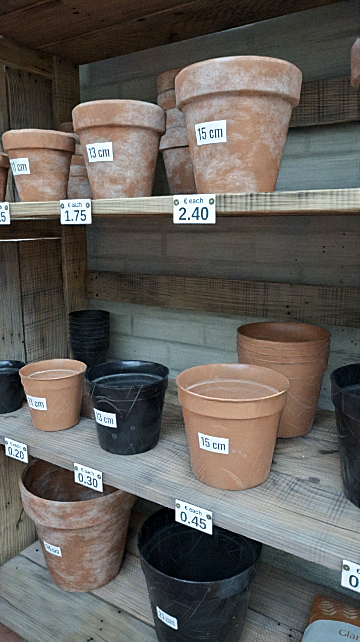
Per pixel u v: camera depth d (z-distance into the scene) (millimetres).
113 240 1107
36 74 968
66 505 839
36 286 1017
